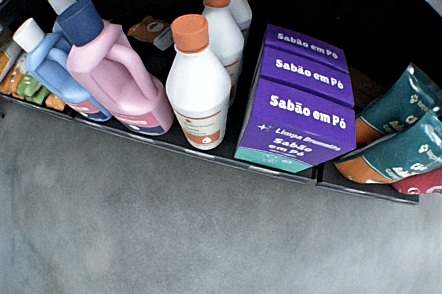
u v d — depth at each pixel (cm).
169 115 35.9
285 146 23.7
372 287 37.0
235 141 38.7
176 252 44.7
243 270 43.1
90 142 54.4
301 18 40.8
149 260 43.6
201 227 47.0
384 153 21.9
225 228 47.0
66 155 52.8
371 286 37.2
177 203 49.0
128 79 26.3
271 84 19.8
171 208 48.5
